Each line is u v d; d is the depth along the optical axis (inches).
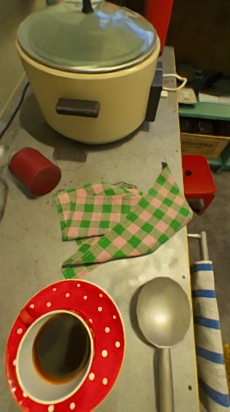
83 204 14.15
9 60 18.87
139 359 10.28
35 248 12.66
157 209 13.68
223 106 39.29
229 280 40.92
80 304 10.96
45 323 9.25
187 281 12.22
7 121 17.83
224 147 46.88
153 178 15.76
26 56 11.45
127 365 10.13
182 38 38.93
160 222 13.16
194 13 35.43
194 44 39.65
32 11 22.00
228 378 32.65
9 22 18.31
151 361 10.26
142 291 10.83
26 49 11.60
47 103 13.40
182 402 9.58
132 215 13.57
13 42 19.20
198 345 13.31
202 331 13.23
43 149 16.53
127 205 13.84
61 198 14.16
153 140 17.72
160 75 14.73
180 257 12.90
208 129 50.10
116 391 9.64
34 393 7.37
